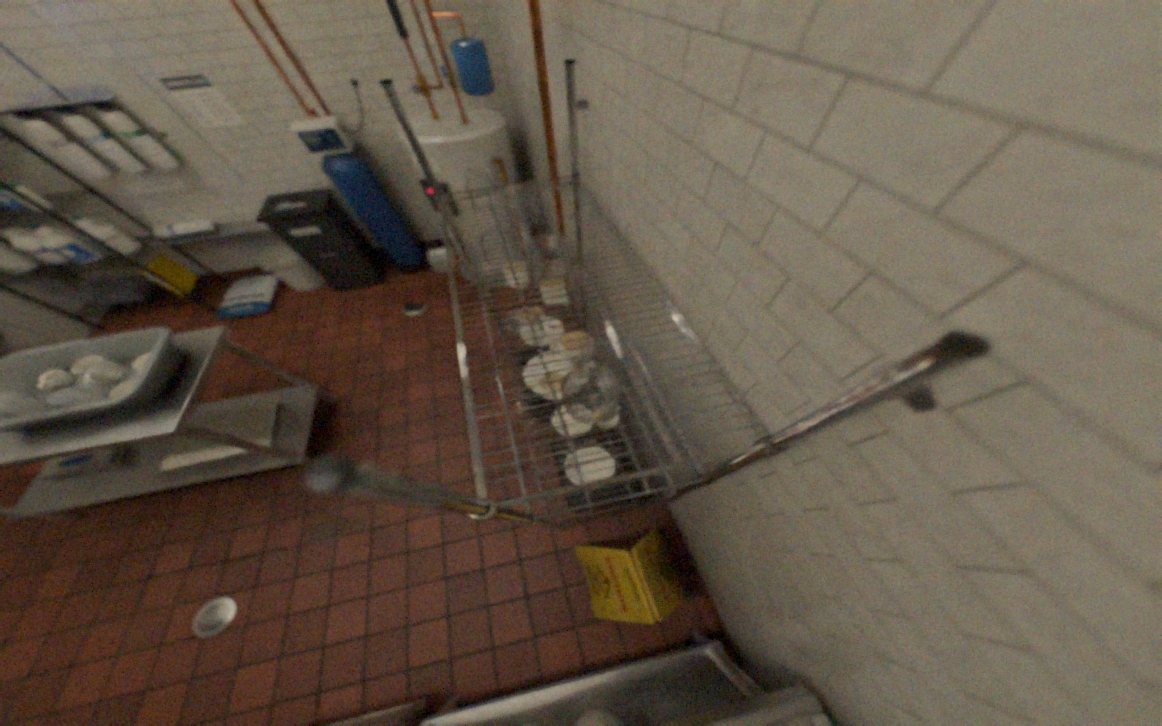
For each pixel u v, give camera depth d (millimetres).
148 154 1992
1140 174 186
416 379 2238
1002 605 323
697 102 511
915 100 268
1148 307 197
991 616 336
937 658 412
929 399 325
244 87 1907
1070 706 296
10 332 2301
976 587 341
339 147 2038
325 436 2007
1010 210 237
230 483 1855
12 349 2425
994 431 286
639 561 1075
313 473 210
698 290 683
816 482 523
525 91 1704
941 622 391
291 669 1362
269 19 1692
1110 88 187
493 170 2025
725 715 681
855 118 313
